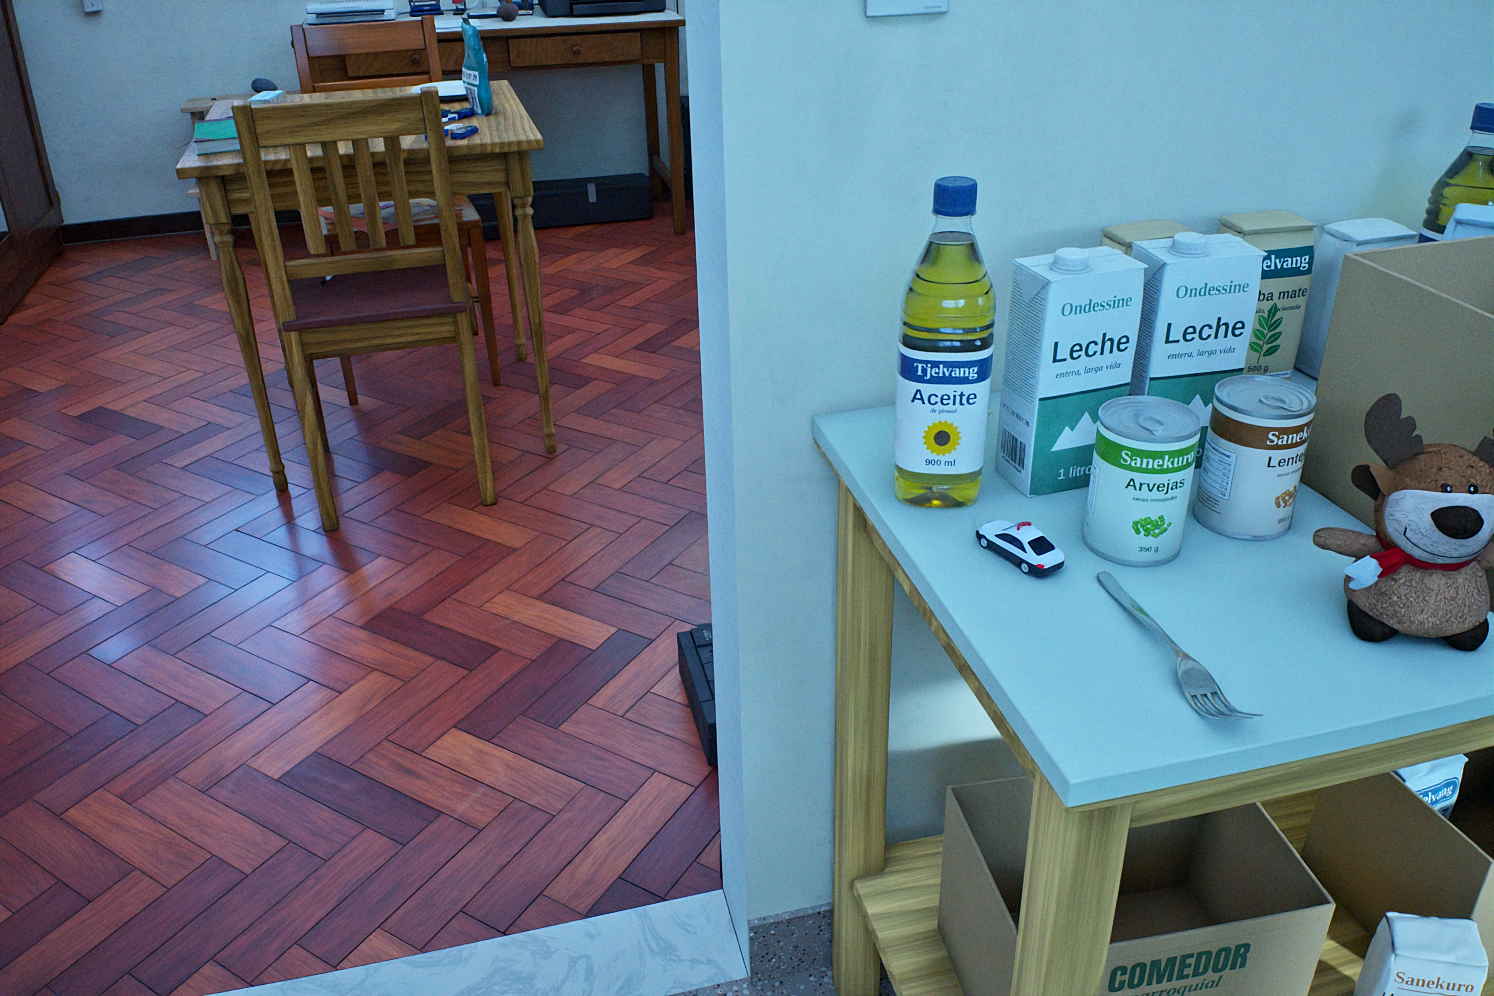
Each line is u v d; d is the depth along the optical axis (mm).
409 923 1626
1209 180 1183
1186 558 931
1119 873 814
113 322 3723
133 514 2641
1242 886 1242
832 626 1318
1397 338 907
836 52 1035
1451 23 1170
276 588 2366
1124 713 769
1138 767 725
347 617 2272
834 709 1373
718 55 1021
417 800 1835
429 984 1538
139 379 3314
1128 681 798
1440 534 771
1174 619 860
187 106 4172
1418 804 1203
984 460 1083
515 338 3360
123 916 1638
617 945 1586
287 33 4353
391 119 2233
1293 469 927
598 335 3553
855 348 1169
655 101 4702
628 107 4770
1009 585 901
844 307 1146
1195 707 770
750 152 1055
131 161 4411
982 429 976
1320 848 1356
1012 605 878
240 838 1770
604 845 1743
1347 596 846
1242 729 754
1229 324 996
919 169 1102
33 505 2686
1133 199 1172
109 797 1849
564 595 2320
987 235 1150
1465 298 1004
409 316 2442
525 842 1752
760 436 1187
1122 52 1100
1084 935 835
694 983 1532
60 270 4210
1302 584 896
